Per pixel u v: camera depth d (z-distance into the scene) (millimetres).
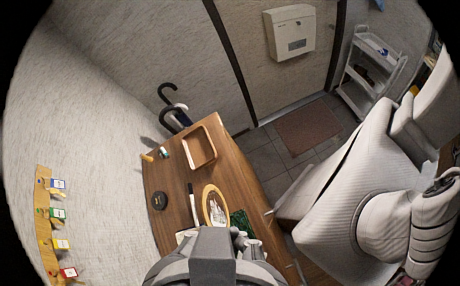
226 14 488
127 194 377
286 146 1208
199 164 417
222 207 357
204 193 273
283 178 1133
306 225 218
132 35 368
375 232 101
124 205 344
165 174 448
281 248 459
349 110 1133
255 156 1272
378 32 468
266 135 1311
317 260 168
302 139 1185
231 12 484
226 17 502
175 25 422
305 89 1205
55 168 153
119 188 356
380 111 210
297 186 848
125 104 536
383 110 204
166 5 328
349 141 323
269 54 773
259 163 1239
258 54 753
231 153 405
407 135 138
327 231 175
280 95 1169
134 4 258
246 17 526
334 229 171
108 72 437
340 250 153
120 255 230
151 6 303
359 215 160
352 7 415
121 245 254
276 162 1197
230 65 709
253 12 507
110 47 352
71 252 101
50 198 112
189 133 452
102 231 224
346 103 1166
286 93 1171
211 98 870
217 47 590
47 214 84
